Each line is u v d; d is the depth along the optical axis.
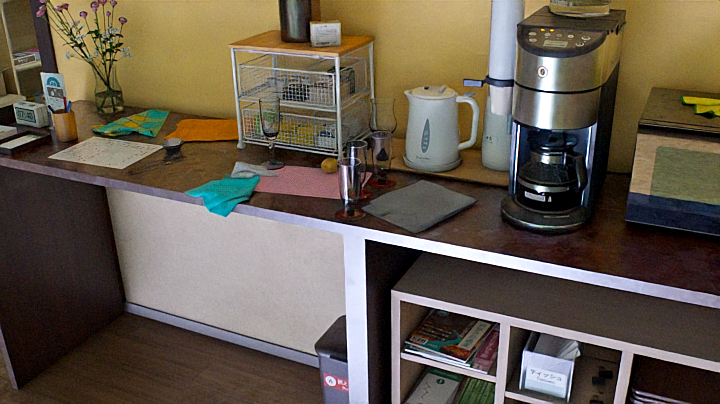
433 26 2.080
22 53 4.438
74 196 2.824
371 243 1.743
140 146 2.262
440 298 1.808
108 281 3.076
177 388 2.708
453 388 2.047
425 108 1.934
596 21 1.611
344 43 2.069
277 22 2.305
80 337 2.973
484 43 2.033
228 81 2.481
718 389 1.675
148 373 2.796
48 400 2.650
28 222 2.636
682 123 1.541
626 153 1.973
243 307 2.879
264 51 2.060
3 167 2.497
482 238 1.628
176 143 2.243
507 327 1.741
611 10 1.750
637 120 1.926
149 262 3.029
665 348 1.588
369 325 1.822
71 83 2.828
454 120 1.965
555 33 1.544
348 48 2.004
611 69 1.648
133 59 2.635
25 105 2.473
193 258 2.899
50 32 2.767
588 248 1.572
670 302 1.763
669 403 1.644
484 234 1.646
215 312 2.965
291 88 2.094
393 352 1.931
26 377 2.738
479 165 2.033
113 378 2.769
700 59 1.798
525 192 1.671
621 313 1.724
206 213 2.770
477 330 1.974
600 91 1.568
